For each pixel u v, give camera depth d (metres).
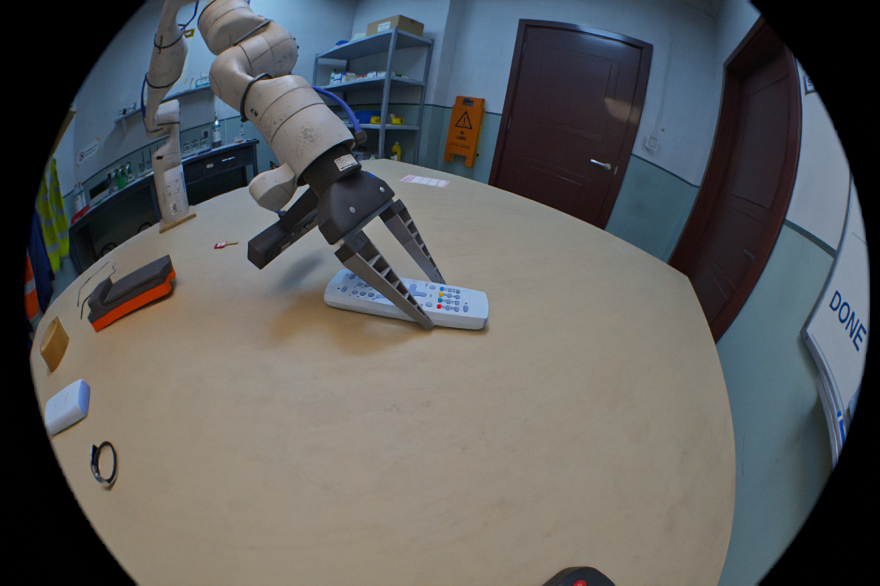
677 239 1.223
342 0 1.390
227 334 0.224
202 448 0.125
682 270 1.165
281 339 0.237
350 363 0.233
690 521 0.105
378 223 0.485
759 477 0.116
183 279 0.273
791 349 0.165
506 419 0.209
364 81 1.574
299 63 1.668
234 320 0.241
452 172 2.260
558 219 0.693
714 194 0.853
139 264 0.273
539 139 1.672
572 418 0.214
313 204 0.241
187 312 0.229
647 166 1.283
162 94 0.170
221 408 0.160
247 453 0.140
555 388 0.241
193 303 0.243
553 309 0.345
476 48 1.512
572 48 1.134
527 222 0.615
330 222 0.200
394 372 0.234
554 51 1.222
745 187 0.531
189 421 0.137
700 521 0.100
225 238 0.381
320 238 0.413
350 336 0.259
